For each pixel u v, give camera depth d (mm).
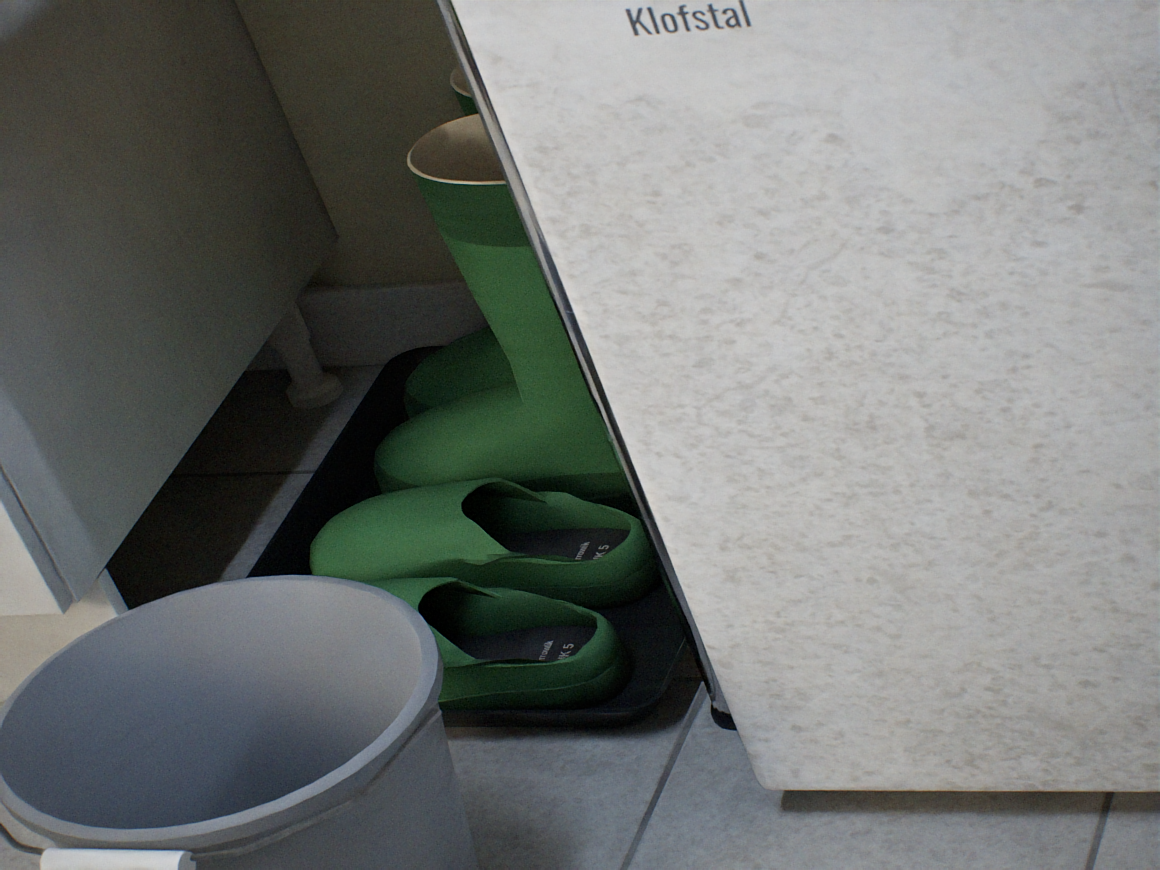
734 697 2086
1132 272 1762
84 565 2359
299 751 2199
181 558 2638
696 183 1799
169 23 2513
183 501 2717
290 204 2684
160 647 2143
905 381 1860
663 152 1790
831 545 1967
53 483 2326
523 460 2492
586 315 1889
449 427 2523
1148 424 1835
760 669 2061
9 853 2337
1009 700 2021
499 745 2312
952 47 1690
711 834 2168
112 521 2398
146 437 2450
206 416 2537
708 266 1839
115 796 2141
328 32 2613
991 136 1724
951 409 1866
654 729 2285
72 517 2347
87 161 2391
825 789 2127
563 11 1740
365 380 2825
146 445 2449
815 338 1855
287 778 2210
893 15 1686
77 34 2386
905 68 1708
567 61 1763
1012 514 1911
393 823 1981
